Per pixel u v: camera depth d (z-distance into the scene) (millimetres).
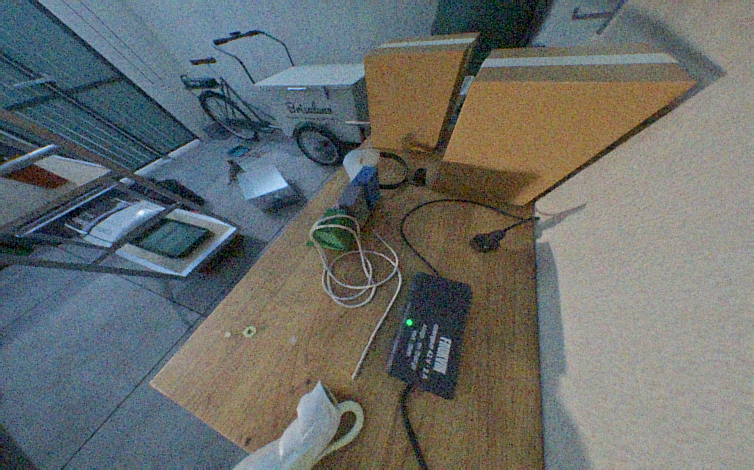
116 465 766
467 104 236
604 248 206
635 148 216
